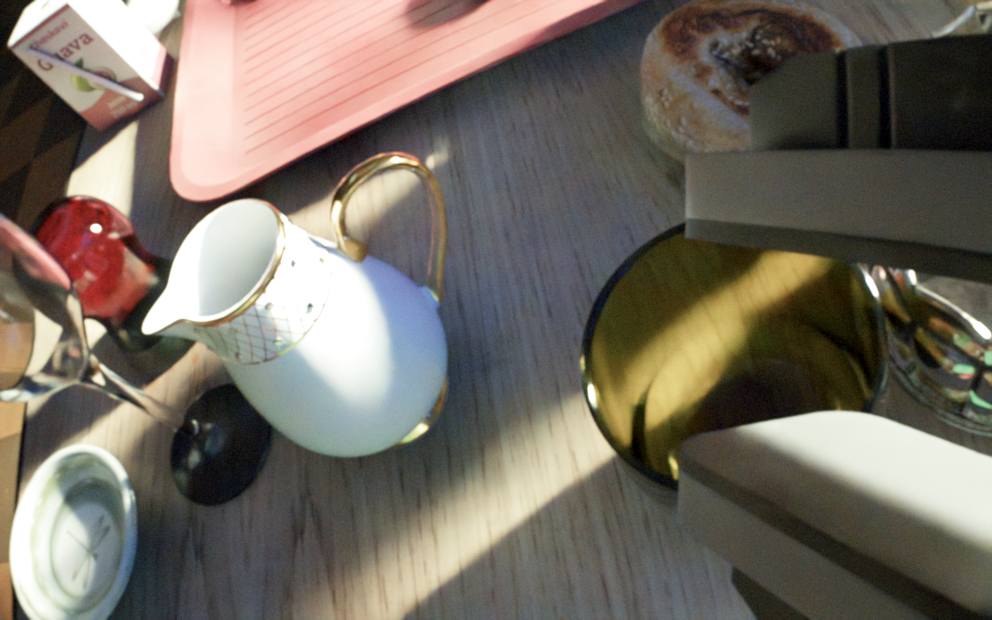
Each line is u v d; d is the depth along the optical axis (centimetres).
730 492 5.9
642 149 33.9
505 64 39.3
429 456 31.0
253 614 30.6
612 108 35.5
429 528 29.6
